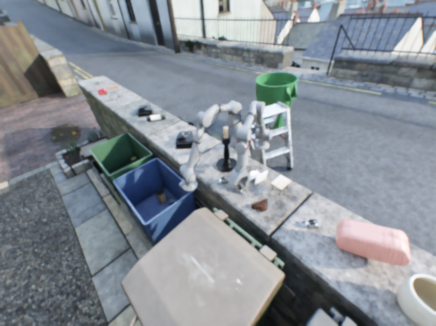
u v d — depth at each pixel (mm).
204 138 1789
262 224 1088
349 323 737
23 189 3020
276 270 851
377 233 847
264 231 1068
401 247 794
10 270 2122
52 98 5785
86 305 1802
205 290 799
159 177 1899
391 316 780
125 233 2274
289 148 2625
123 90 2936
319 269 907
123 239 2219
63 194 2852
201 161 1545
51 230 2426
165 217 1377
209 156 1584
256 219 1114
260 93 3196
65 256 2161
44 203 2766
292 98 3071
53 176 3170
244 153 1153
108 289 1868
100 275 1968
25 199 2860
